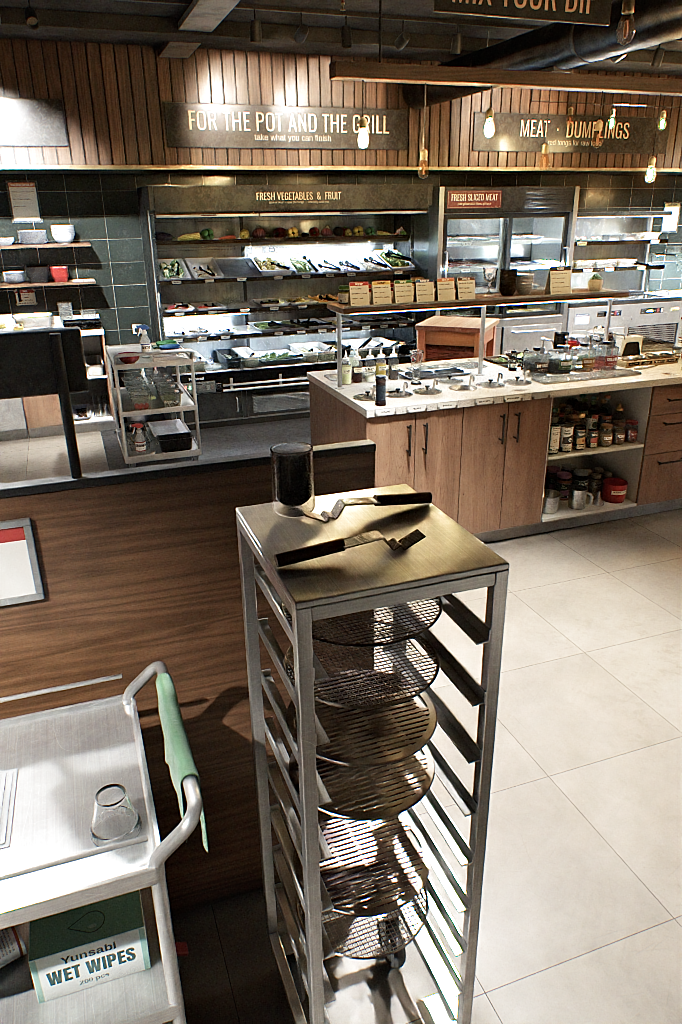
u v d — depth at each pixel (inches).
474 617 50.22
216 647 71.88
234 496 66.96
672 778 101.03
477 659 128.18
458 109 259.94
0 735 59.88
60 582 64.21
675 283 352.21
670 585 152.03
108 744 58.73
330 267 269.16
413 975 75.59
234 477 66.31
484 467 161.99
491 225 300.99
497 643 49.02
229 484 66.38
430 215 270.84
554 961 76.78
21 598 63.02
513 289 169.46
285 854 62.38
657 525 180.36
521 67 190.63
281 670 53.29
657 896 83.82
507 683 121.64
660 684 120.82
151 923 58.50
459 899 58.90
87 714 62.26
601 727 111.10
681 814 95.05
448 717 56.58
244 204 242.01
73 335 58.55
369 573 45.80
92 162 227.40
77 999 52.89
